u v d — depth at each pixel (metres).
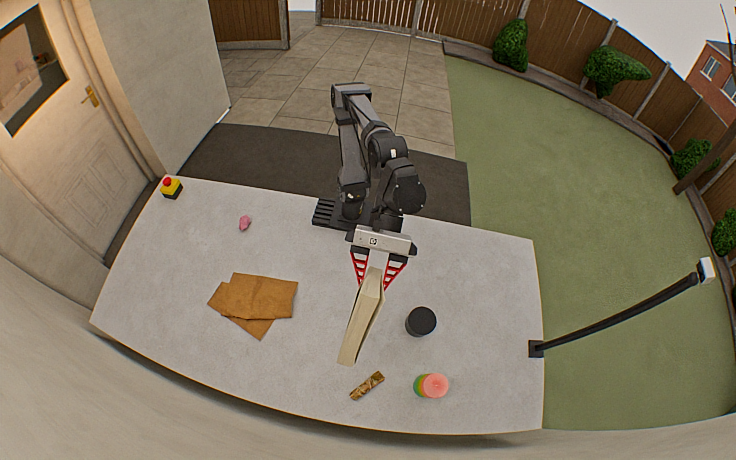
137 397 0.332
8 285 0.323
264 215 0.928
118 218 1.646
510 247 0.936
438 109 2.801
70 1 0.556
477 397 0.651
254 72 3.062
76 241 1.205
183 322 0.697
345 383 0.662
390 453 0.514
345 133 0.709
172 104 1.717
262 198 0.967
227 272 0.802
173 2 1.240
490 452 0.539
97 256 1.421
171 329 0.678
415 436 0.794
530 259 0.915
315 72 3.082
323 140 2.342
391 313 0.780
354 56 3.440
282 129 2.399
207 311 0.727
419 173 2.210
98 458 0.107
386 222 0.468
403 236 0.433
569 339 0.575
